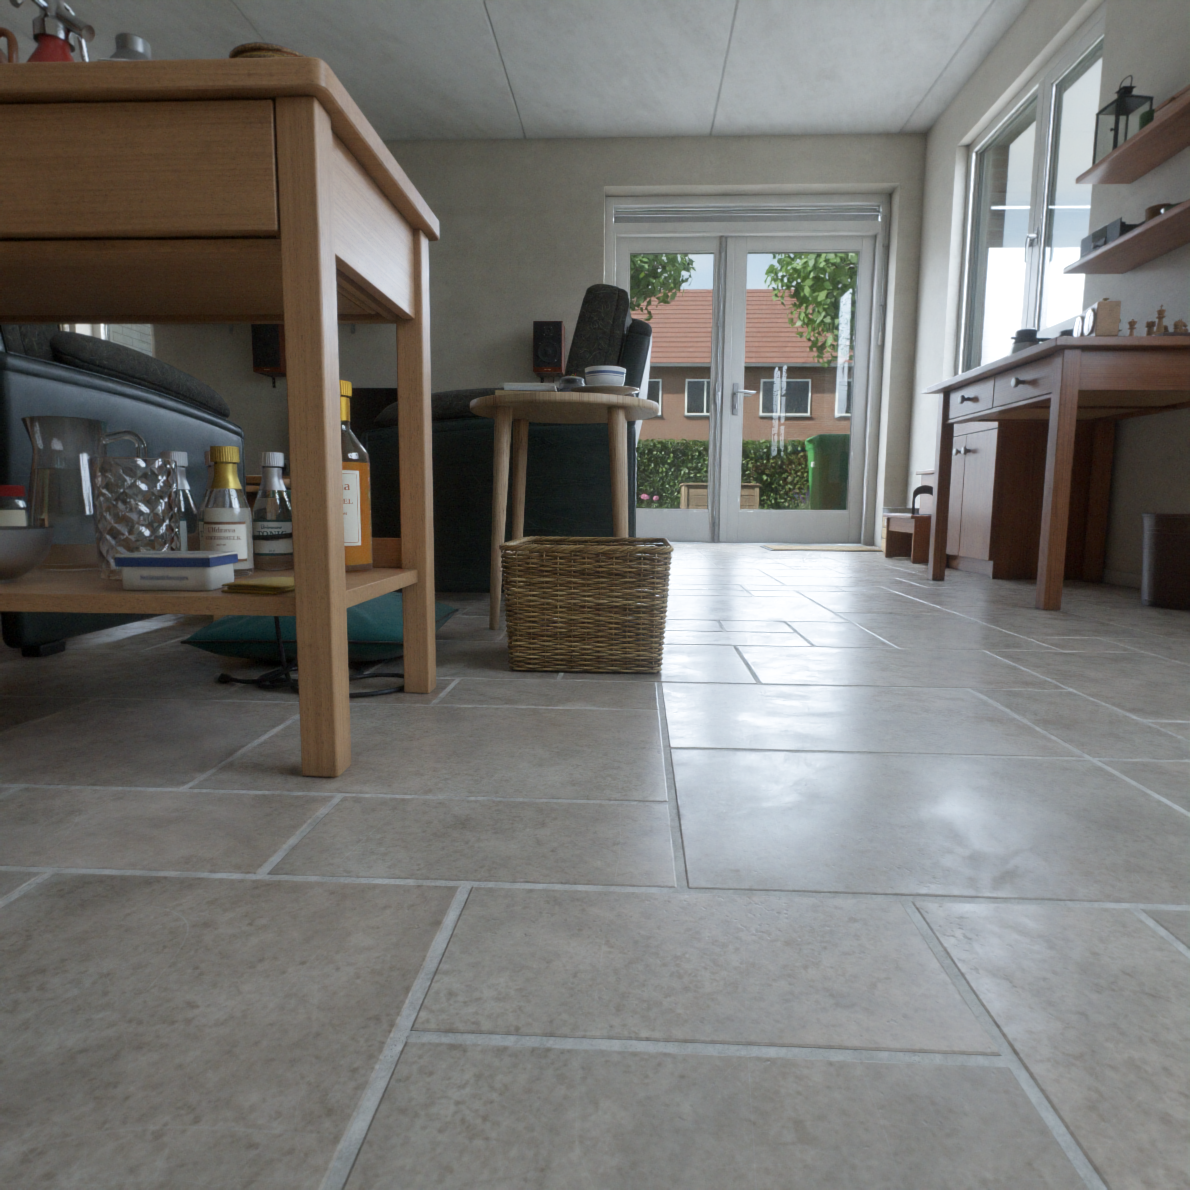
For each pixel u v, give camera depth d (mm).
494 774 804
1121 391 2092
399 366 1080
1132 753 890
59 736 919
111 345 1555
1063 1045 408
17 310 1065
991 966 477
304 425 746
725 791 762
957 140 4285
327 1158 334
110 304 1028
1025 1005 440
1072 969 475
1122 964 480
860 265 5082
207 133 718
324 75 698
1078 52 3224
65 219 734
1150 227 2329
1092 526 2847
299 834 658
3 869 592
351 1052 398
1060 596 2092
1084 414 2627
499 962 477
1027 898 561
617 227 5068
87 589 834
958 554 3250
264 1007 433
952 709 1075
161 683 1185
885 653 1472
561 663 1275
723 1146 342
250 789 757
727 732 958
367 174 877
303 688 778
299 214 722
